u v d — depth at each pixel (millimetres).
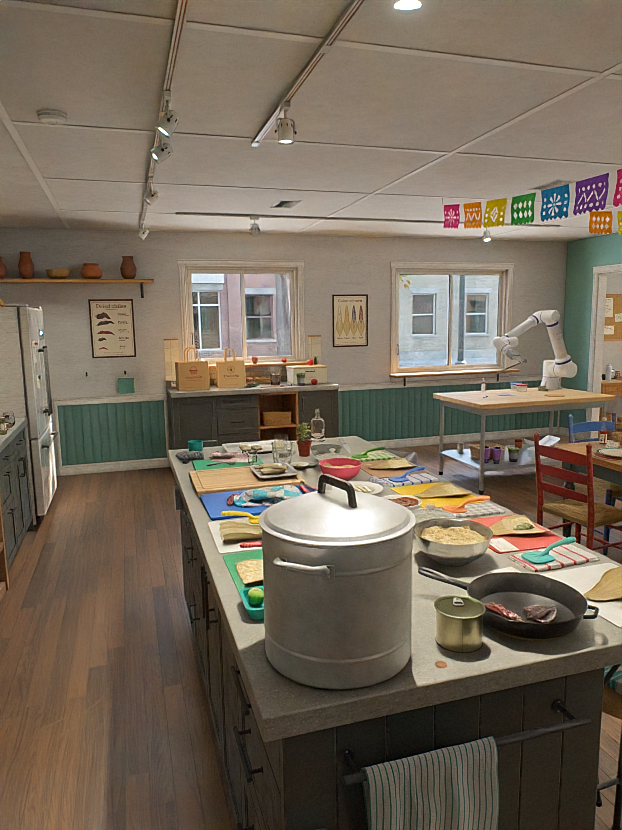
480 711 1260
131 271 6338
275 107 2825
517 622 1284
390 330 7515
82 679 2818
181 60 2300
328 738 1160
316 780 1165
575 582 1590
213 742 2383
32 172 3955
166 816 2029
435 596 1532
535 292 8047
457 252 7631
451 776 1156
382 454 3093
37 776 2218
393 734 1202
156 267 6604
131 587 3790
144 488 6050
